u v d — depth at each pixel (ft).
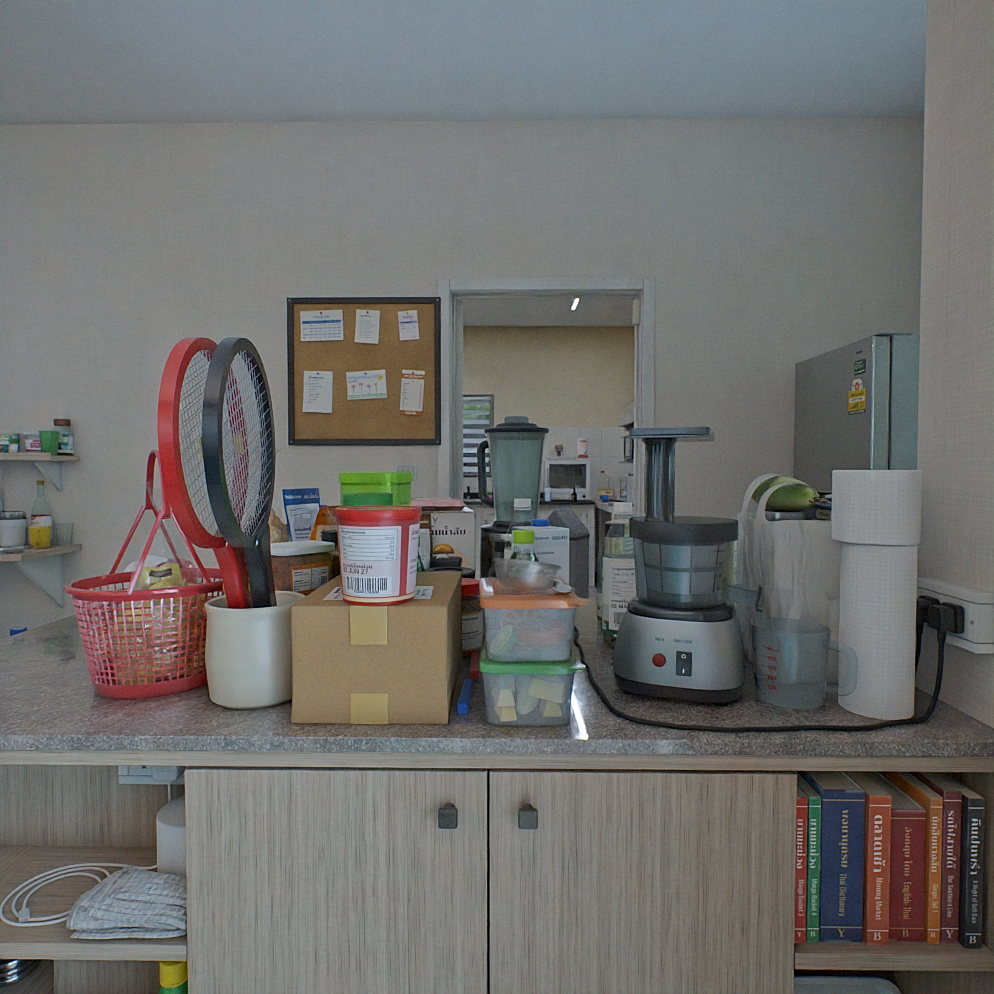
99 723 2.712
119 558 3.368
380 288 9.650
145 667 2.979
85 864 3.144
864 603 2.777
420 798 2.587
